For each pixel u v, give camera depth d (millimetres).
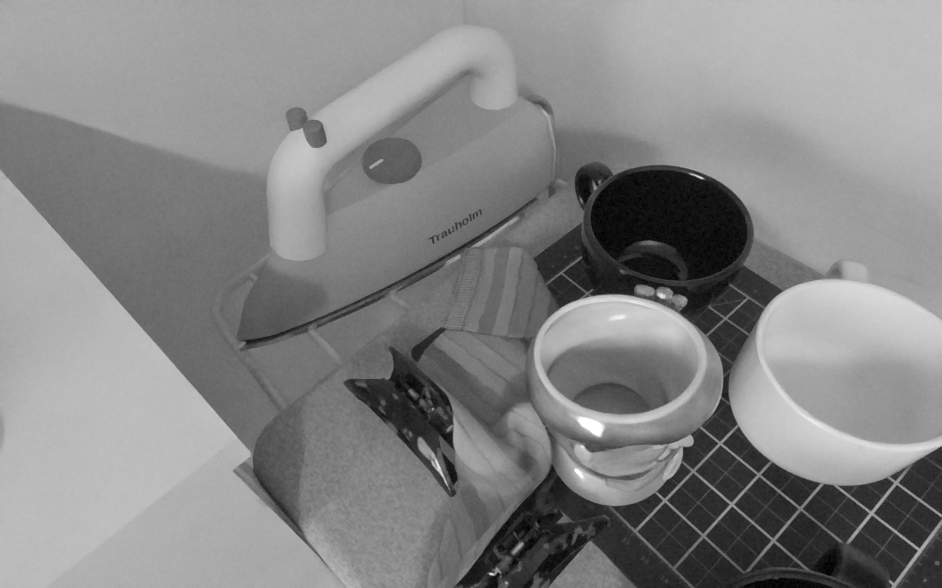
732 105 512
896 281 506
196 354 679
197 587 305
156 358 262
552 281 445
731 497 354
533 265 439
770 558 336
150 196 531
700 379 280
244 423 817
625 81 575
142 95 478
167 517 239
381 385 361
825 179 495
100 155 482
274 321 433
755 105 498
